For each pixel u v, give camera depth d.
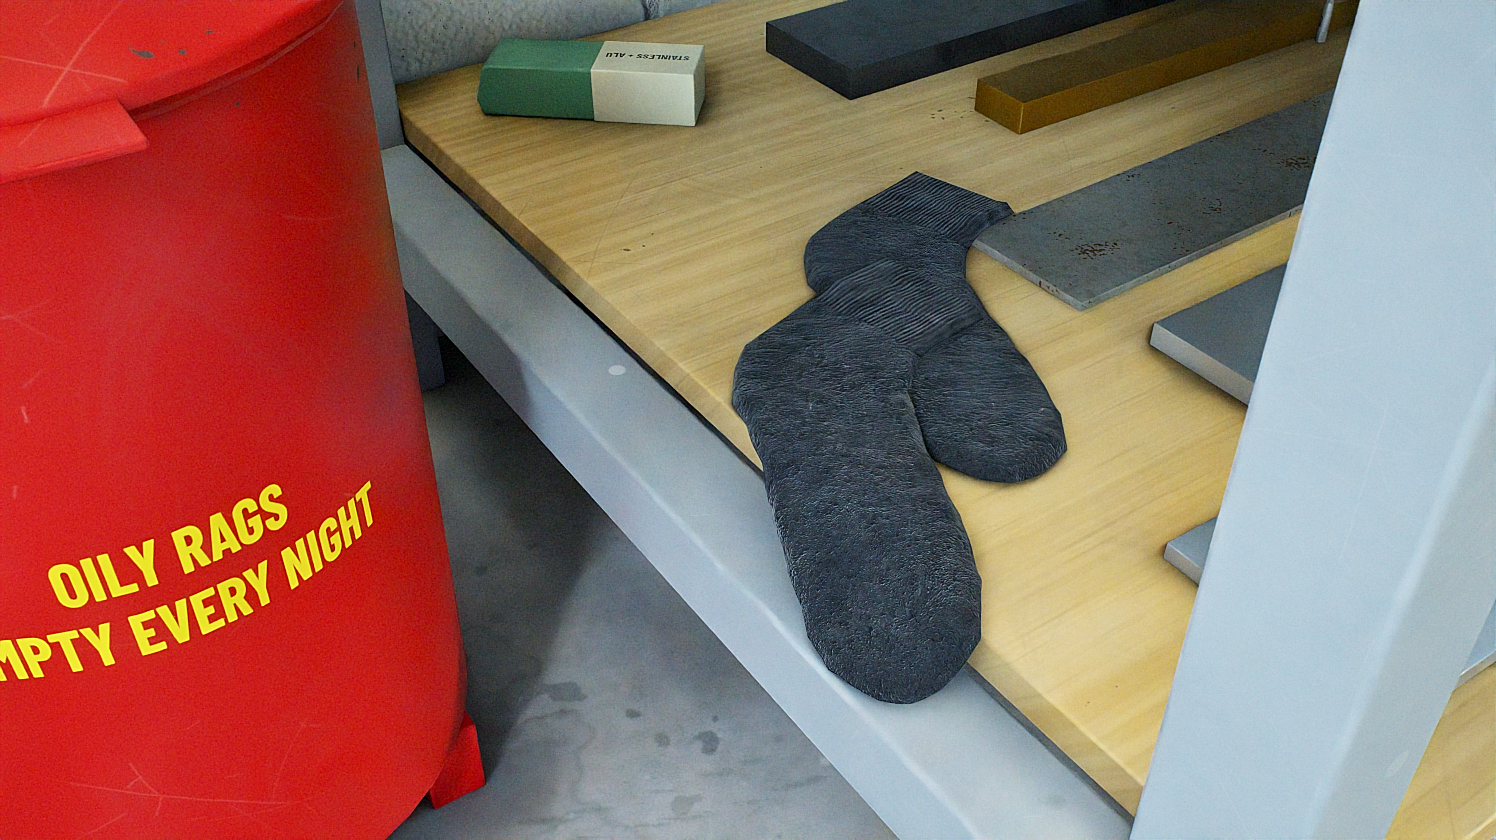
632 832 0.658
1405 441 0.254
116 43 0.370
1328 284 0.256
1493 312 0.230
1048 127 0.805
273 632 0.495
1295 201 0.725
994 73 0.866
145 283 0.398
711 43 0.904
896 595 0.500
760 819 0.664
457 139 0.794
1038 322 0.644
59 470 0.415
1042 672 0.474
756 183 0.752
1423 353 0.244
